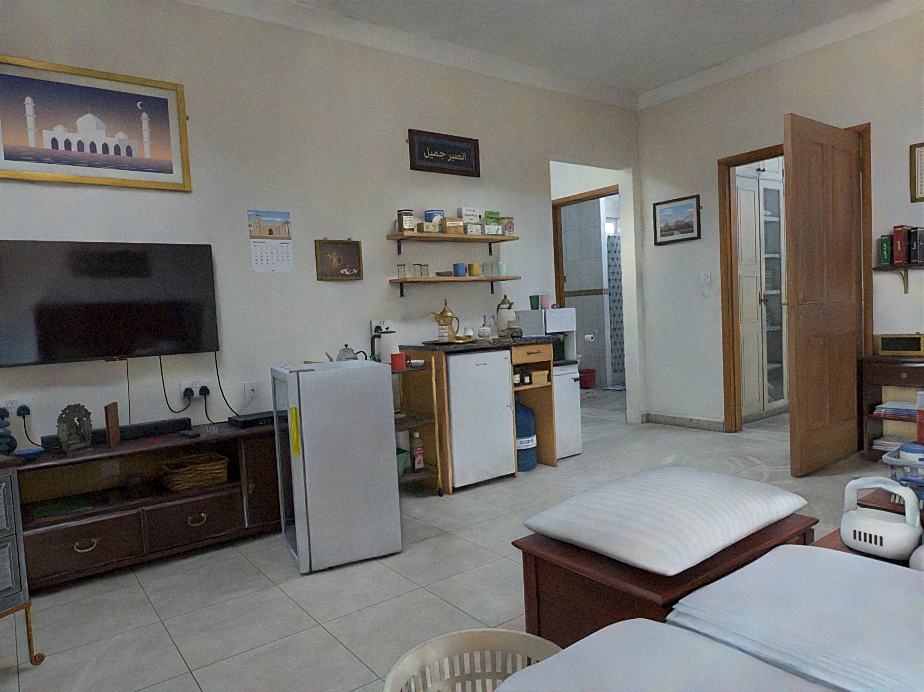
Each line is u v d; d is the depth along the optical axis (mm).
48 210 2876
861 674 921
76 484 2936
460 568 2603
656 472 1781
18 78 2791
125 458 3058
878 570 1233
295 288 3593
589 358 8233
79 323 2904
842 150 3928
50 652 2090
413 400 3892
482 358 3757
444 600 2321
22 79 2800
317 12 3568
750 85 4612
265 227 3478
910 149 3832
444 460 3666
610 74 4821
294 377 2563
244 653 2021
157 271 3099
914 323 3903
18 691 1871
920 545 1388
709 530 1429
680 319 5235
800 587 1199
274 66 3498
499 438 3848
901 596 1141
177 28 3193
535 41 4155
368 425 2702
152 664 1983
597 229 7958
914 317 3900
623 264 5540
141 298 3058
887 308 4014
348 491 2674
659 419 5458
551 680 913
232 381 3389
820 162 3745
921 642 990
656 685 899
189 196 3241
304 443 2589
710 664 938
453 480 3664
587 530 1502
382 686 1802
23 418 2794
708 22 4003
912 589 1158
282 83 3527
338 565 2701
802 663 979
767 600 1150
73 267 2886
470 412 3709
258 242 3456
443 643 1480
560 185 6207
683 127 5076
